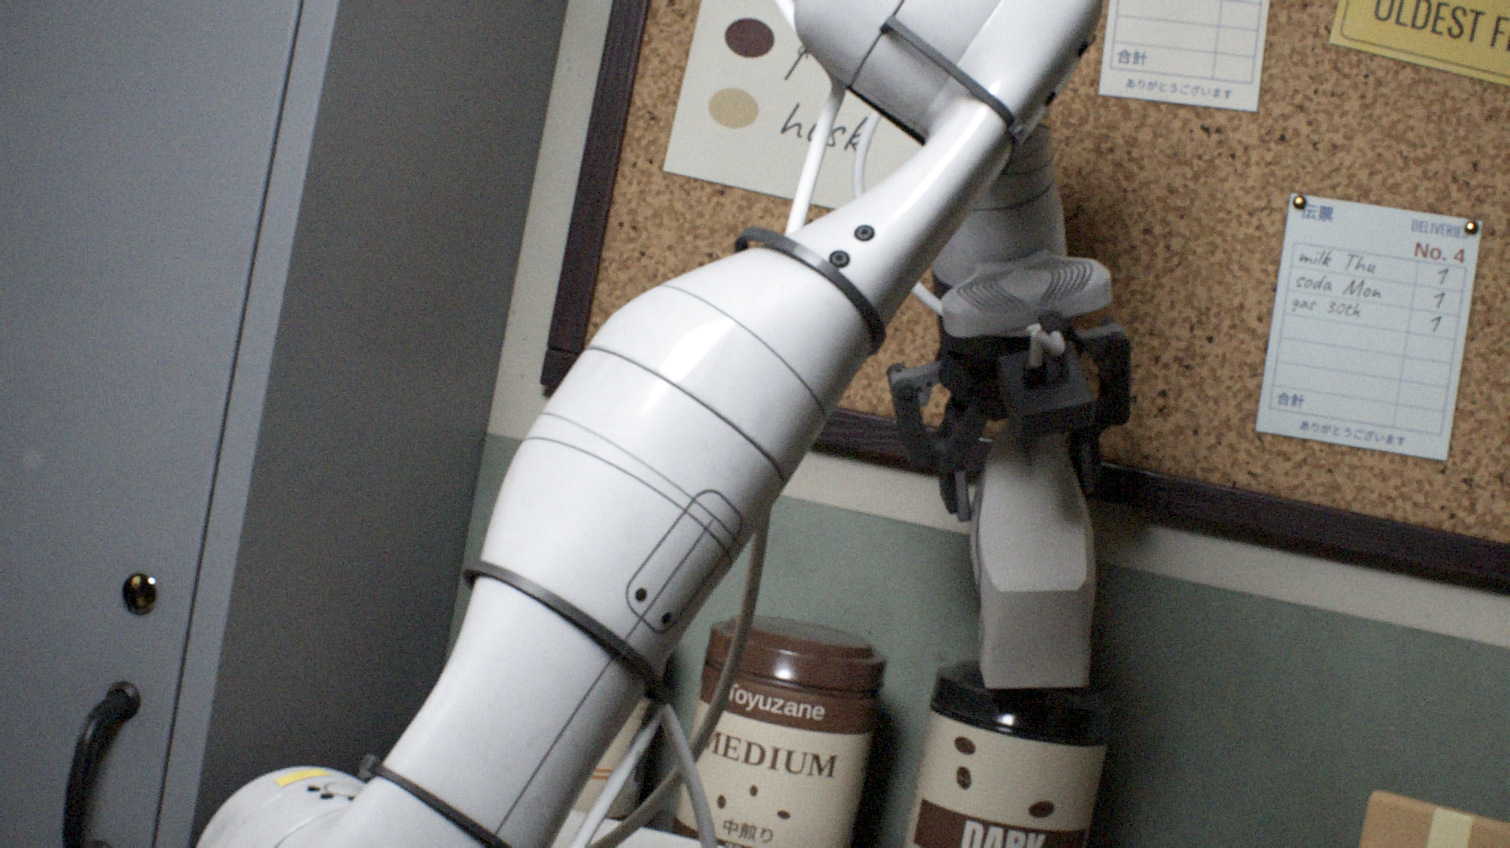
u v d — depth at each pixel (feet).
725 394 3.075
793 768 5.036
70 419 4.540
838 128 5.447
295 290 4.498
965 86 3.191
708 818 3.269
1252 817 5.338
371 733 5.331
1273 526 5.253
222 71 4.466
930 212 3.180
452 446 5.476
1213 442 5.296
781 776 5.034
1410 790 5.267
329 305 4.663
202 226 4.478
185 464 4.492
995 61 3.201
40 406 4.553
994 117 3.195
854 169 4.513
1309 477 5.255
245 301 4.473
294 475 4.661
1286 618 5.317
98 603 4.534
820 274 3.132
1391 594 5.274
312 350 4.627
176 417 4.495
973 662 5.207
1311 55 5.239
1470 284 5.172
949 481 4.869
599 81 5.544
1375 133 5.214
